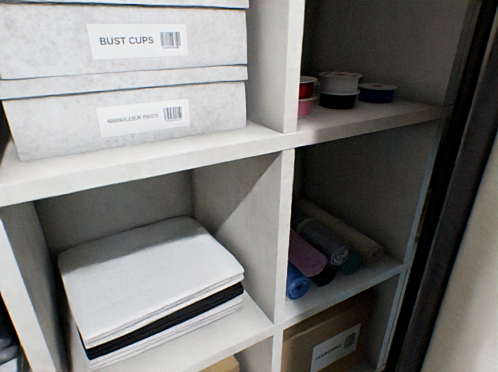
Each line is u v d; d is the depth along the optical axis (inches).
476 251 9.28
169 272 24.35
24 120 14.10
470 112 18.95
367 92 25.30
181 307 22.67
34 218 24.45
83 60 14.23
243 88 18.62
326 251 27.62
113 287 23.03
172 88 16.69
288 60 16.72
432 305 11.10
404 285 32.58
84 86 14.60
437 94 24.67
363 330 34.94
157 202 32.38
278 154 19.12
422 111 23.57
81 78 14.41
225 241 28.98
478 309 9.43
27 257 17.01
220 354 22.67
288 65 16.83
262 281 24.50
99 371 21.24
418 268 24.53
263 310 25.45
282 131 18.30
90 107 15.18
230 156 17.12
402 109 23.71
